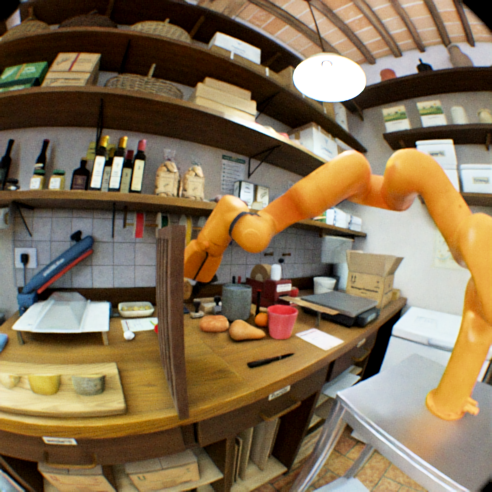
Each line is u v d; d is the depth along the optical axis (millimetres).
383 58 1045
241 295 787
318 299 943
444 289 968
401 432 209
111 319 693
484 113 418
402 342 782
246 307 803
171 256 272
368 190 412
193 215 1005
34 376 213
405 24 493
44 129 532
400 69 955
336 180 367
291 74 938
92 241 652
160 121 727
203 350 578
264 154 1089
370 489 438
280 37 1171
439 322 776
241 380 444
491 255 147
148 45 526
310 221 1089
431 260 1068
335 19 767
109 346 503
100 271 779
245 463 589
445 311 943
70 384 279
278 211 519
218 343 633
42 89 313
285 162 1180
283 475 687
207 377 446
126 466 316
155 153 868
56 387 242
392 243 1342
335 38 1029
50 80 343
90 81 486
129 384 365
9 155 415
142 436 278
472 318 215
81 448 200
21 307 469
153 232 901
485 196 559
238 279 1091
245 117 833
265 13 885
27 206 504
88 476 226
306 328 780
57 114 482
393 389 345
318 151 1098
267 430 671
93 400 263
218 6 657
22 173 513
